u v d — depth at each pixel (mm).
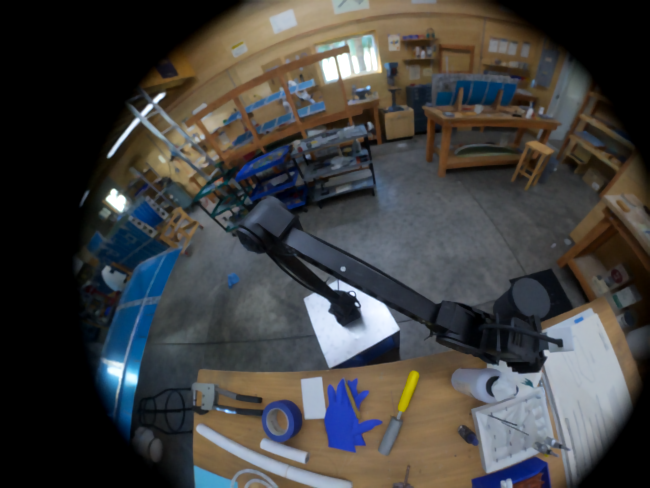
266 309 1699
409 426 383
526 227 1640
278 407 413
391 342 1143
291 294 1738
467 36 1731
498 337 212
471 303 1374
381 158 2863
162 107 1782
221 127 2542
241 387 496
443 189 2159
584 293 1143
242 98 2330
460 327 260
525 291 1007
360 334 685
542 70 1751
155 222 2292
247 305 1769
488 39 1704
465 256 1606
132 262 2379
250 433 412
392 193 2271
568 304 1140
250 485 318
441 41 1875
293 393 471
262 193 1967
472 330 285
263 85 2250
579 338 360
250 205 2371
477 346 248
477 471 284
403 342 1327
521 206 1805
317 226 2191
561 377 329
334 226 2130
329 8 1367
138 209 1975
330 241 2011
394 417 391
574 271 1158
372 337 671
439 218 1906
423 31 1748
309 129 1934
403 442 363
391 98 2857
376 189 2378
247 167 1958
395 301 266
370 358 1124
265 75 1183
